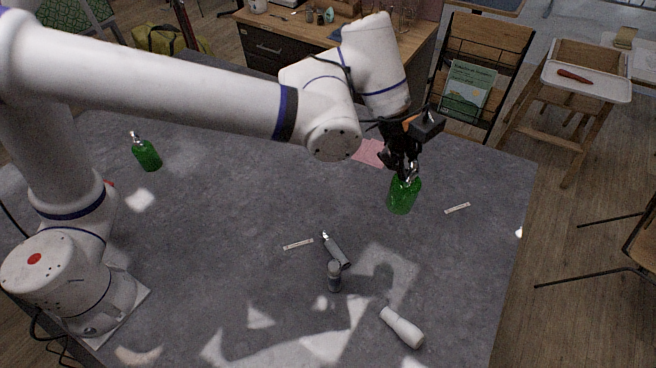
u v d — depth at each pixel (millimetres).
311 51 1696
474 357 872
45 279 729
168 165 1337
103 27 2328
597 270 1794
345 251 1076
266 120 533
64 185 758
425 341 900
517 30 1433
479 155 1323
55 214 795
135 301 978
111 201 958
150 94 469
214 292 1002
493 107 1654
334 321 940
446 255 1057
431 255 1059
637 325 1611
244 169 1311
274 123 539
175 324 946
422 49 1643
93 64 439
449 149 1348
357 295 985
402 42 1577
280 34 1735
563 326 1620
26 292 718
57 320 961
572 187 2150
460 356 874
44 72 423
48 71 424
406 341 864
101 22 2296
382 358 877
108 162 1357
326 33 1651
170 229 1147
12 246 1120
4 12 405
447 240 1090
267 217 1167
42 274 734
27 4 526
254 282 1019
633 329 1600
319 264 1050
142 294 991
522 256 1859
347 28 637
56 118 655
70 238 802
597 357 1530
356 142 584
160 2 4126
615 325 1615
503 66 1568
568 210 2041
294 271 1038
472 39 1562
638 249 1377
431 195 1207
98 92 451
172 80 475
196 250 1093
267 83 543
